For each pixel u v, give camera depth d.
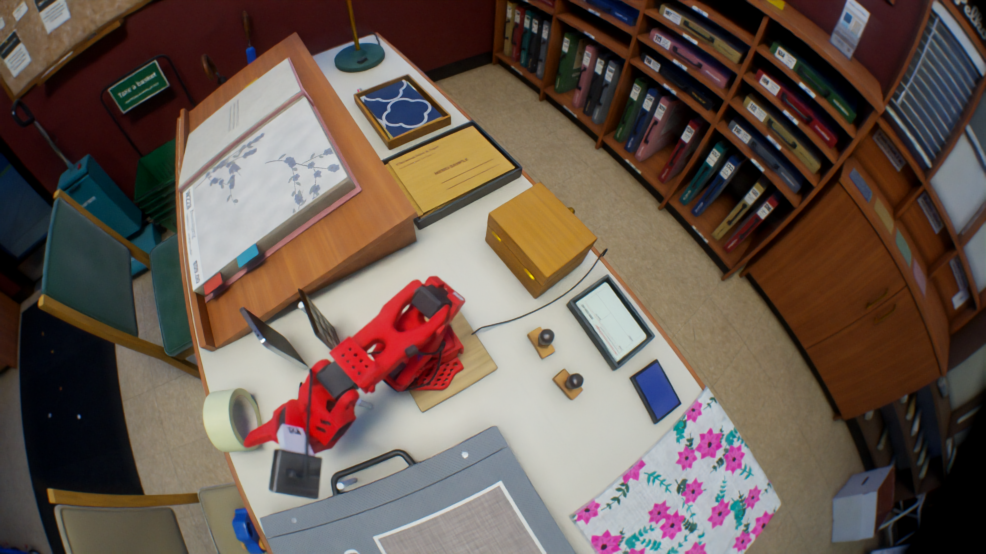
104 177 1.255
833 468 0.596
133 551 0.297
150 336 1.315
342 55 1.089
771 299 1.144
